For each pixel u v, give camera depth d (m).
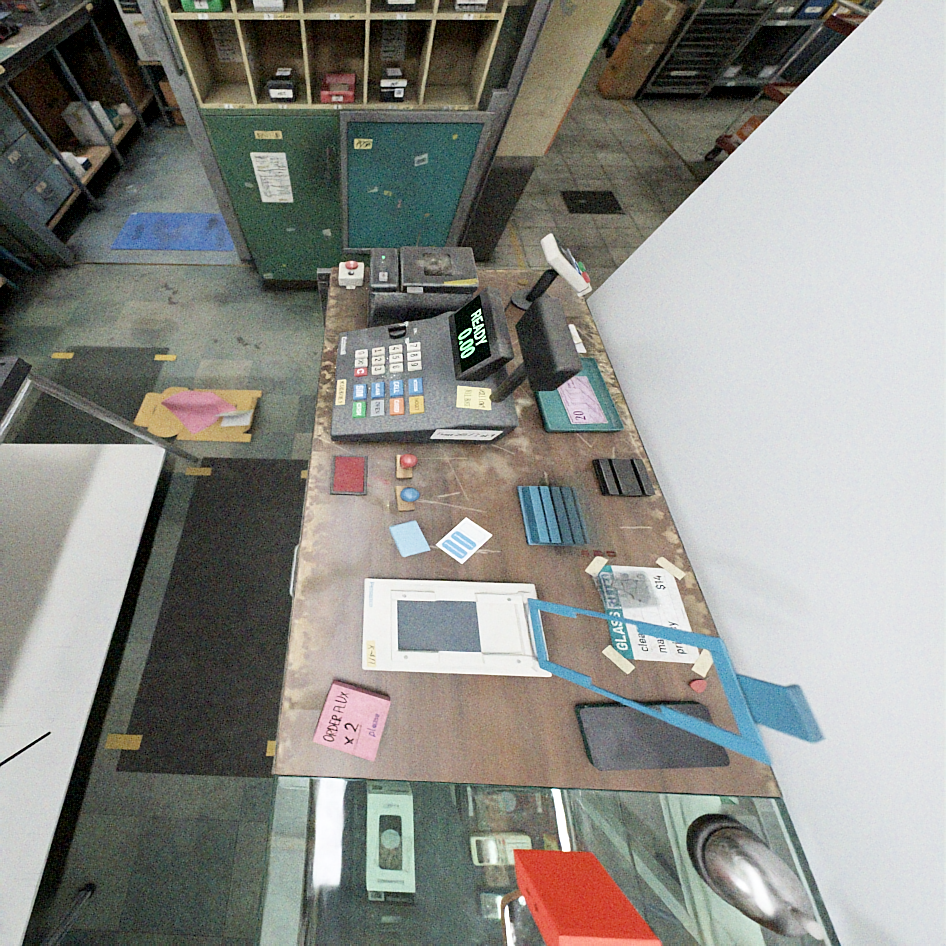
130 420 1.589
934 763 0.287
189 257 2.158
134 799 0.988
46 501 1.183
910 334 0.319
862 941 0.318
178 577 1.266
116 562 1.087
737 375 0.463
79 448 1.279
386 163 1.296
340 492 0.484
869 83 0.359
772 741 0.395
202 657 1.148
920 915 0.288
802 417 0.392
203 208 2.416
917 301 0.316
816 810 0.355
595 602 0.424
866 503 0.337
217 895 0.900
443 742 0.362
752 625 0.423
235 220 1.863
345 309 0.670
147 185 2.565
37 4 1.971
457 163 1.289
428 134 1.199
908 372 0.318
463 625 0.403
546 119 1.408
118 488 1.204
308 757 0.357
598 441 0.530
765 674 0.406
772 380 0.423
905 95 0.334
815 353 0.385
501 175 1.628
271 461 1.487
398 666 0.386
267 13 0.943
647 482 0.478
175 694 1.101
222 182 1.664
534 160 1.560
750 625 0.425
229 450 1.516
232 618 1.202
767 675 0.404
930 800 0.288
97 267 2.117
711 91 3.315
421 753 0.358
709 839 0.317
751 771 0.350
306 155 1.293
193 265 2.119
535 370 0.329
